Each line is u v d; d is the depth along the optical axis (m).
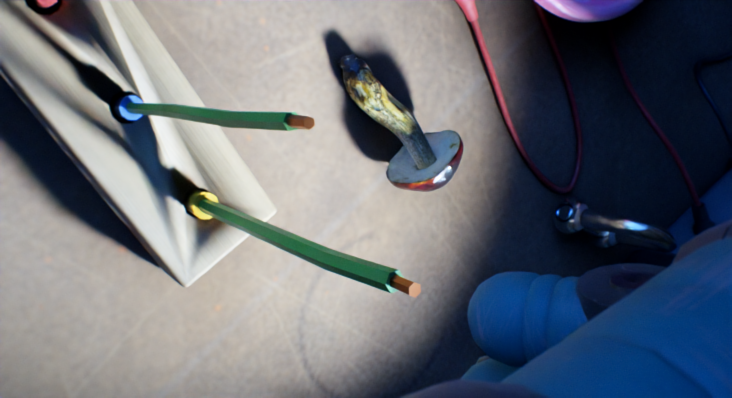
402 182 0.284
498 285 0.095
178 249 0.232
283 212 0.280
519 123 0.343
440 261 0.327
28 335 0.235
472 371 0.108
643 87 0.391
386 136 0.302
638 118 0.392
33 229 0.232
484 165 0.335
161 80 0.222
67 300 0.240
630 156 0.392
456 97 0.320
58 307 0.239
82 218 0.240
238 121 0.135
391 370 0.320
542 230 0.361
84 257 0.242
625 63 0.380
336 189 0.292
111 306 0.249
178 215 0.230
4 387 0.233
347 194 0.295
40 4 0.198
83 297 0.243
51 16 0.203
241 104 0.265
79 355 0.245
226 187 0.238
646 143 0.398
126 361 0.254
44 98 0.204
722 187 0.418
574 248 0.376
